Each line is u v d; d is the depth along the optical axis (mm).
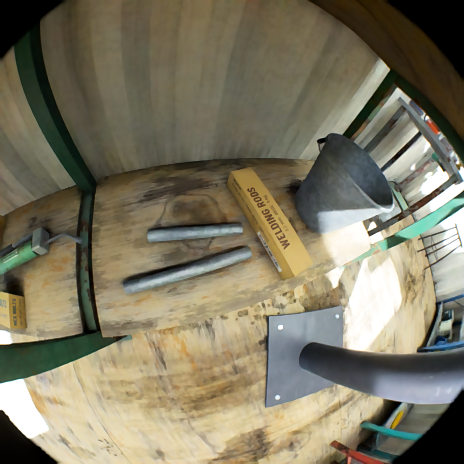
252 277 449
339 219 432
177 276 384
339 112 508
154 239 415
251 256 448
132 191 482
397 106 426
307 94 453
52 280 319
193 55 267
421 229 344
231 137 611
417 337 687
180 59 277
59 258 349
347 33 168
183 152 601
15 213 337
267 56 308
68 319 294
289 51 277
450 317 522
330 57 287
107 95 278
